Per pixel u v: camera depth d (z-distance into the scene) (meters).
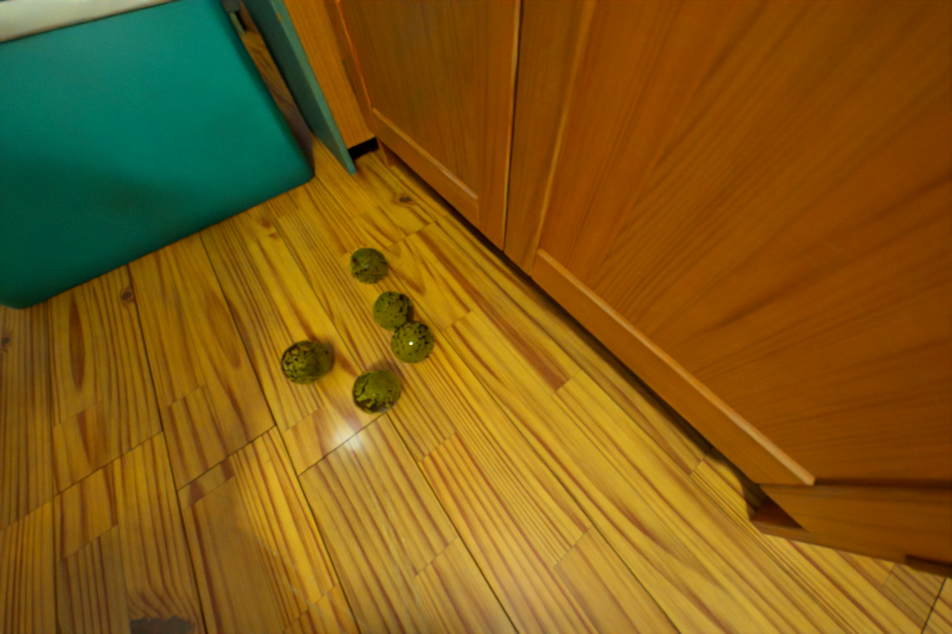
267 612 0.333
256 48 1.106
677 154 0.186
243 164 0.599
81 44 0.396
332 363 0.477
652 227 0.228
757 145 0.154
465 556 0.351
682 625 0.316
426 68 0.347
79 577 0.354
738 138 0.158
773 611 0.319
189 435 0.430
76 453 0.423
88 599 0.344
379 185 0.692
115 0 0.387
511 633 0.318
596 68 0.196
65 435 0.436
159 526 0.377
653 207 0.218
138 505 0.389
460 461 0.401
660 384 0.316
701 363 0.264
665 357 0.291
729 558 0.342
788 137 0.143
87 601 0.343
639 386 0.442
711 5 0.139
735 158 0.164
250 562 0.356
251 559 0.357
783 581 0.331
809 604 0.321
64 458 0.421
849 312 0.162
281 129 0.599
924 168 0.118
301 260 0.587
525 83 0.239
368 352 0.484
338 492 0.388
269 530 0.371
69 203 0.489
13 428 0.444
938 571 0.189
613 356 0.466
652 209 0.220
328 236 0.616
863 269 0.148
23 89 0.393
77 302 0.555
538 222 0.329
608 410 0.427
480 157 0.348
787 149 0.146
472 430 0.420
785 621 0.315
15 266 0.501
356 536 0.364
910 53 0.107
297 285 0.557
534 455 0.401
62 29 0.380
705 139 0.170
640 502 0.371
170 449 0.422
